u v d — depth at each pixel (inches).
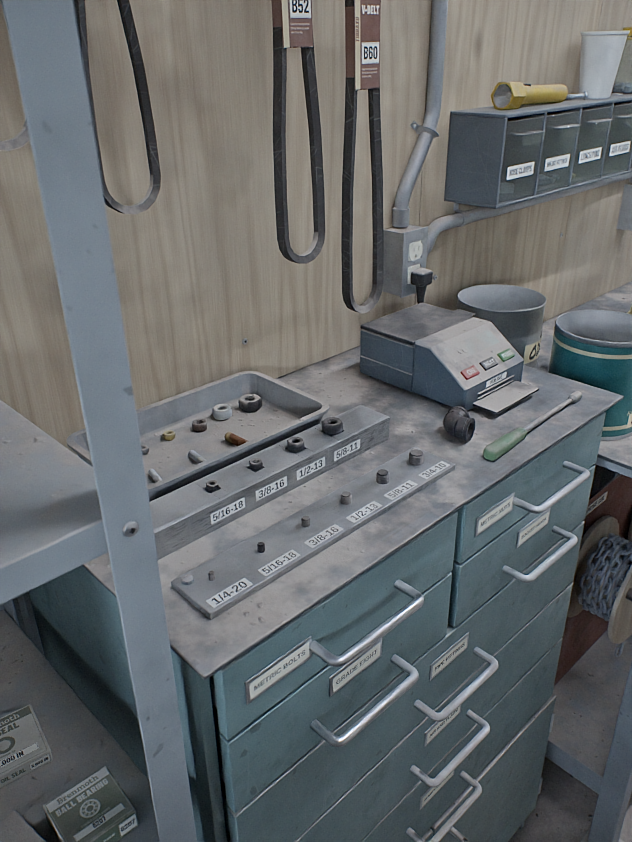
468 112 46.57
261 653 26.08
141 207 31.61
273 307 42.20
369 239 46.09
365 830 37.41
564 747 58.51
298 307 43.64
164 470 34.75
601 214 67.21
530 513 39.18
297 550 28.81
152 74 32.50
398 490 32.58
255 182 38.36
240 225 38.59
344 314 46.78
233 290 39.70
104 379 17.63
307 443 34.45
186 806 25.74
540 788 57.77
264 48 36.10
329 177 41.94
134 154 33.11
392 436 37.75
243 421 39.20
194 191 35.94
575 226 64.52
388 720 35.16
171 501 30.19
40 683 32.52
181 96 33.81
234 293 39.82
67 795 26.69
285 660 27.16
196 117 34.70
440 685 38.16
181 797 25.36
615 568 53.99
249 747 27.51
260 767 28.51
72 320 16.54
